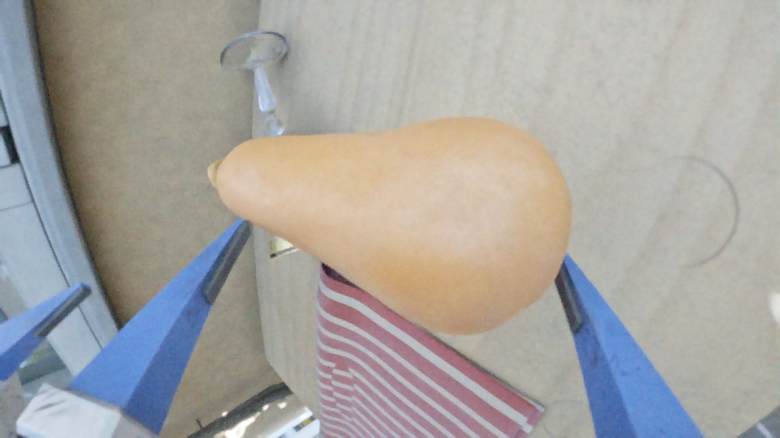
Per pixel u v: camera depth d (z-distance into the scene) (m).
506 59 0.188
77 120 0.278
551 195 0.074
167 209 0.416
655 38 0.127
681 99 0.128
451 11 0.201
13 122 0.231
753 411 0.124
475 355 0.270
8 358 0.083
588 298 0.081
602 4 0.139
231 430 0.763
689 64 0.120
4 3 0.160
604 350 0.066
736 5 0.097
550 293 0.210
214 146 0.432
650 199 0.152
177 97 0.359
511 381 0.250
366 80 0.271
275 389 0.729
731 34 0.102
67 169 0.290
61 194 0.261
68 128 0.274
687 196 0.137
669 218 0.147
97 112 0.292
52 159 0.242
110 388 0.051
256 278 0.607
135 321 0.066
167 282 0.462
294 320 0.506
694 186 0.134
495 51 0.191
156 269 0.438
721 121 0.117
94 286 0.326
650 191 0.151
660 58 0.129
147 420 0.055
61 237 0.276
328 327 0.380
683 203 0.140
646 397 0.055
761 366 0.120
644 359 0.063
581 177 0.178
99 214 0.341
